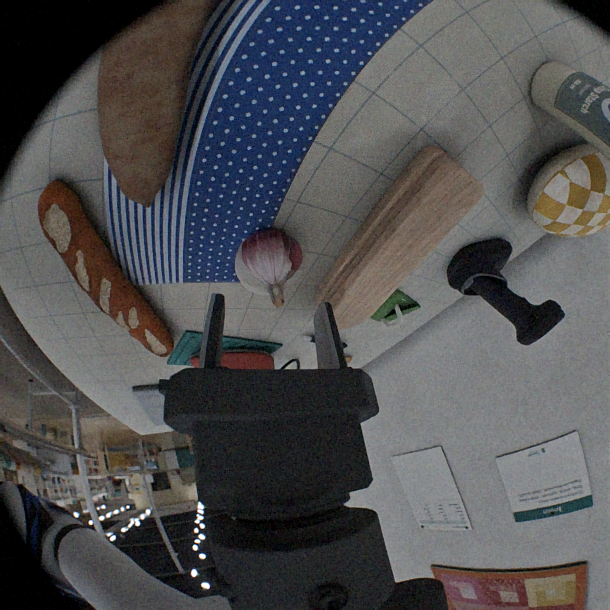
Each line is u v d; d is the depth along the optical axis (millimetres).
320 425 107
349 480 98
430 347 614
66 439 2169
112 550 50
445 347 581
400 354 691
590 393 322
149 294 171
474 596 426
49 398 1053
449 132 136
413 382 660
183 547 5045
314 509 79
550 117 113
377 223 199
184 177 102
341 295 246
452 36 53
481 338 508
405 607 64
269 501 76
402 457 691
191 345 274
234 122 87
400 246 197
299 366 514
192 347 280
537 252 393
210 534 71
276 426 98
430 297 440
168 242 139
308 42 53
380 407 761
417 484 647
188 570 3191
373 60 73
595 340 316
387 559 80
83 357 171
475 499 505
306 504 79
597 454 292
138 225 110
